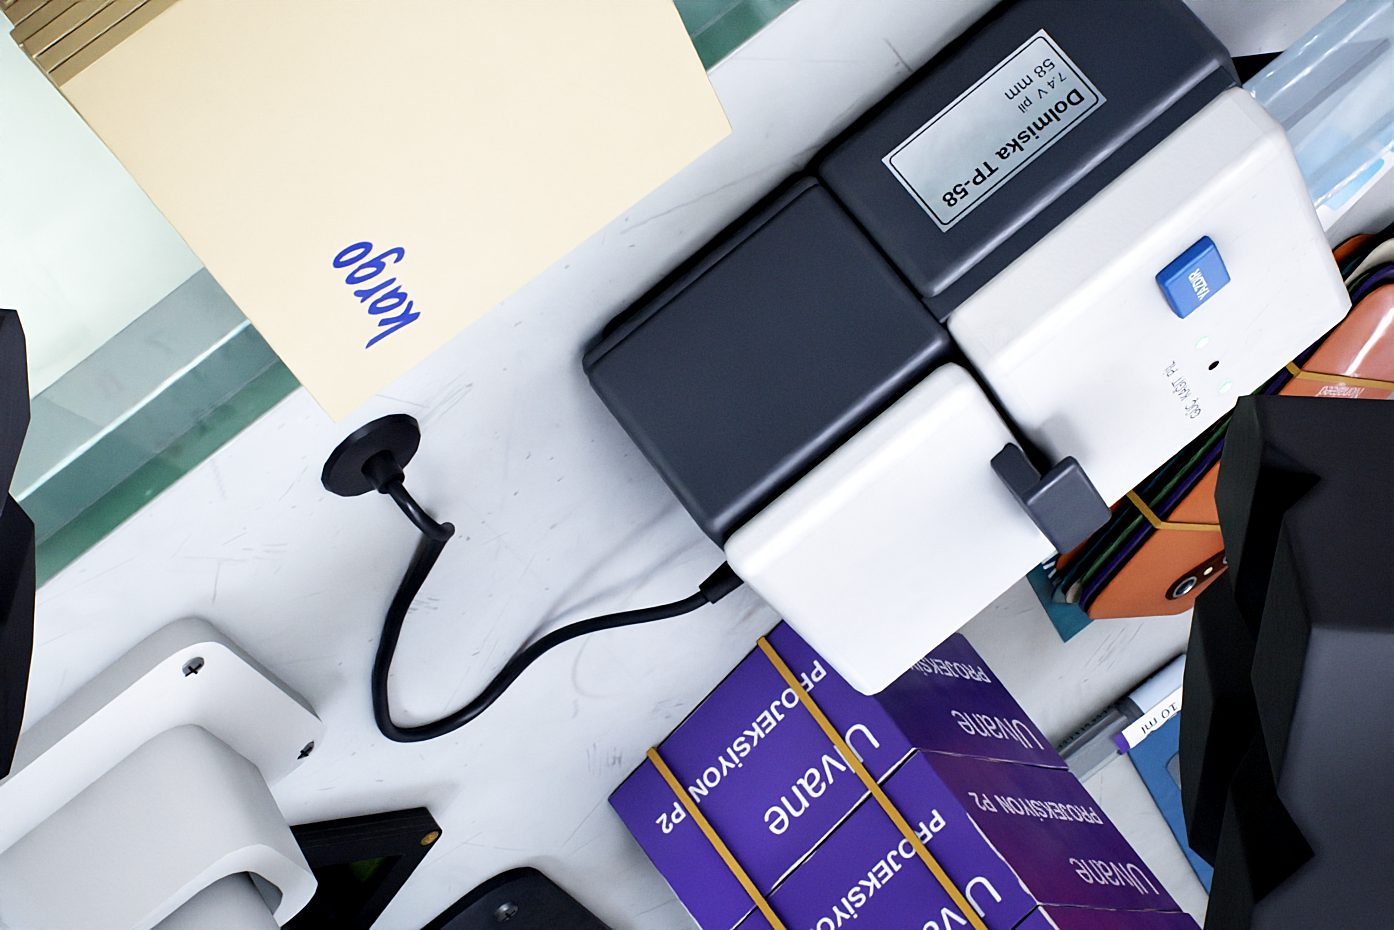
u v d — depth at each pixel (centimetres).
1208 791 12.6
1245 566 12.1
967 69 85.6
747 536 83.6
